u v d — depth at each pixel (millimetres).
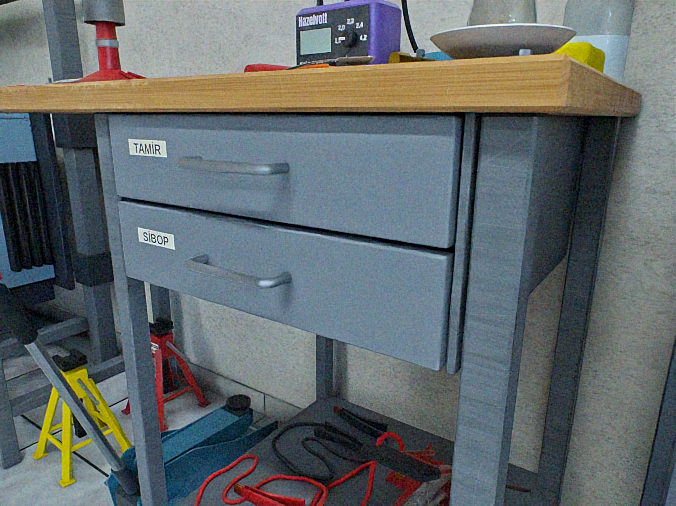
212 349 1477
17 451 1190
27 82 1743
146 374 737
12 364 1674
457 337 412
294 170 460
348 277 452
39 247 1520
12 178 1430
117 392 1509
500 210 368
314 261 471
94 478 1151
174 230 582
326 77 404
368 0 745
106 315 1601
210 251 554
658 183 752
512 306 379
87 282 1529
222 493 869
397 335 435
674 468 413
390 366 1116
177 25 1259
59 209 1492
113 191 651
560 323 813
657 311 791
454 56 383
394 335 437
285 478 909
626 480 877
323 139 434
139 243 629
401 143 392
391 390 1130
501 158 359
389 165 403
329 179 440
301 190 460
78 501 1082
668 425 777
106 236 1672
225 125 497
